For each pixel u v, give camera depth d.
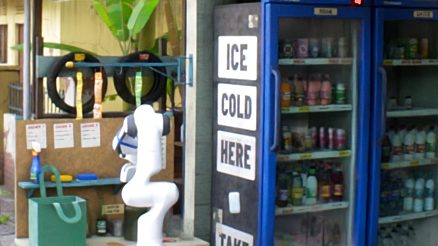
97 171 4.884
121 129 4.546
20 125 4.723
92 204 4.870
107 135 4.909
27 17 8.538
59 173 4.701
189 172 5.256
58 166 4.800
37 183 4.644
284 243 4.804
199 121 5.213
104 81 8.512
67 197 4.664
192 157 5.225
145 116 4.256
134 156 4.706
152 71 8.892
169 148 5.049
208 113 5.235
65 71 8.551
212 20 5.251
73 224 4.513
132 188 4.111
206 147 5.228
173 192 4.129
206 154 5.228
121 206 4.934
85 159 4.858
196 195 5.202
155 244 4.100
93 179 4.779
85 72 8.627
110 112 8.813
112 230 4.822
